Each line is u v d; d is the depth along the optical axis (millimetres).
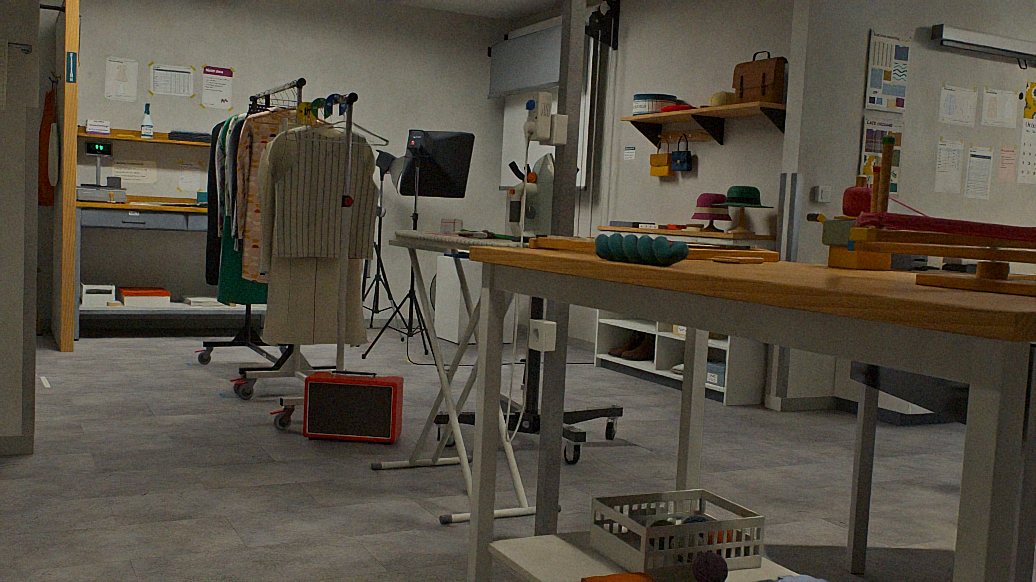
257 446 3972
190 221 6818
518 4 7794
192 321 7497
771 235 5489
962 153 5769
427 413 4790
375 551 2826
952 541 3199
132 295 6803
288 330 4621
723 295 1545
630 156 6916
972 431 1177
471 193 8441
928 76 5590
